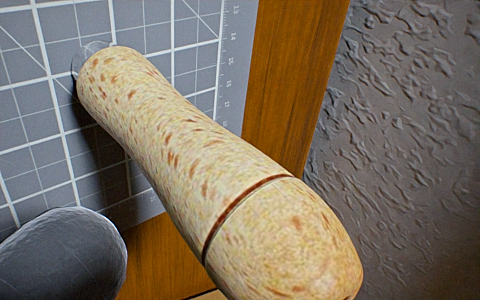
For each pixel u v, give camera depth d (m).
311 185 0.345
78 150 0.164
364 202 0.302
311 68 0.246
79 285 0.066
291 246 0.075
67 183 0.170
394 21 0.234
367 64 0.259
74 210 0.075
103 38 0.144
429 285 0.279
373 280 0.323
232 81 0.201
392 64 0.244
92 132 0.163
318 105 0.277
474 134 0.219
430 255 0.270
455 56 0.213
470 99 0.214
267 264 0.075
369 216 0.303
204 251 0.085
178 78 0.177
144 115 0.108
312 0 0.211
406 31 0.230
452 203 0.244
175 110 0.107
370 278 0.325
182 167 0.093
